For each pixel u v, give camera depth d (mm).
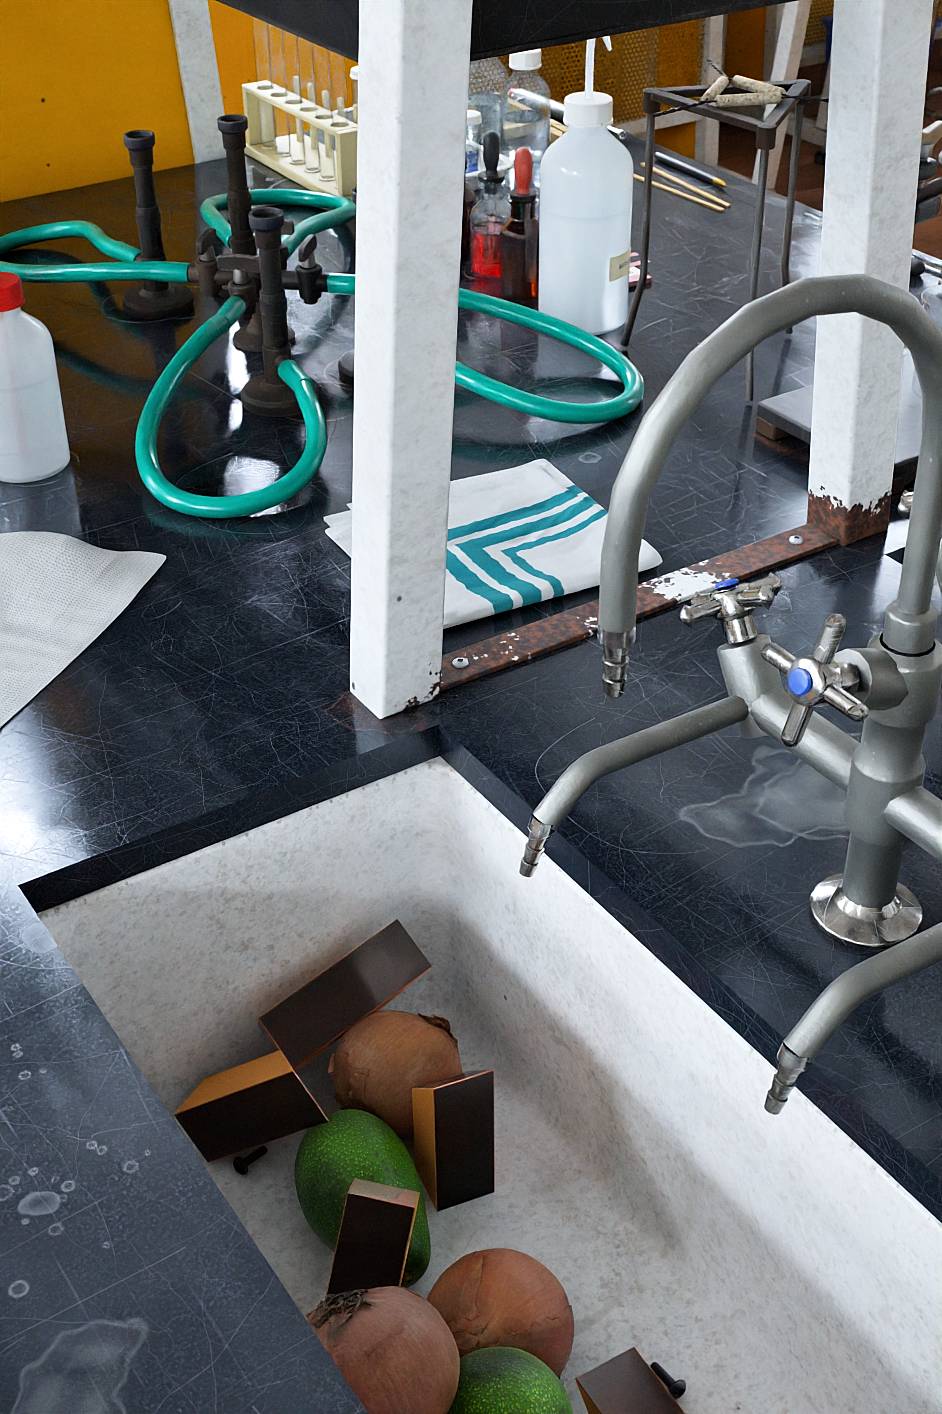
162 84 1758
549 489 1196
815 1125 775
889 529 1156
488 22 854
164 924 933
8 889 868
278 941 985
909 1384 771
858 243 1018
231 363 1391
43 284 1536
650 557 1110
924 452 702
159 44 1736
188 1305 667
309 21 885
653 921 844
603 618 643
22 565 1094
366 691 990
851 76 972
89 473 1237
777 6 4266
